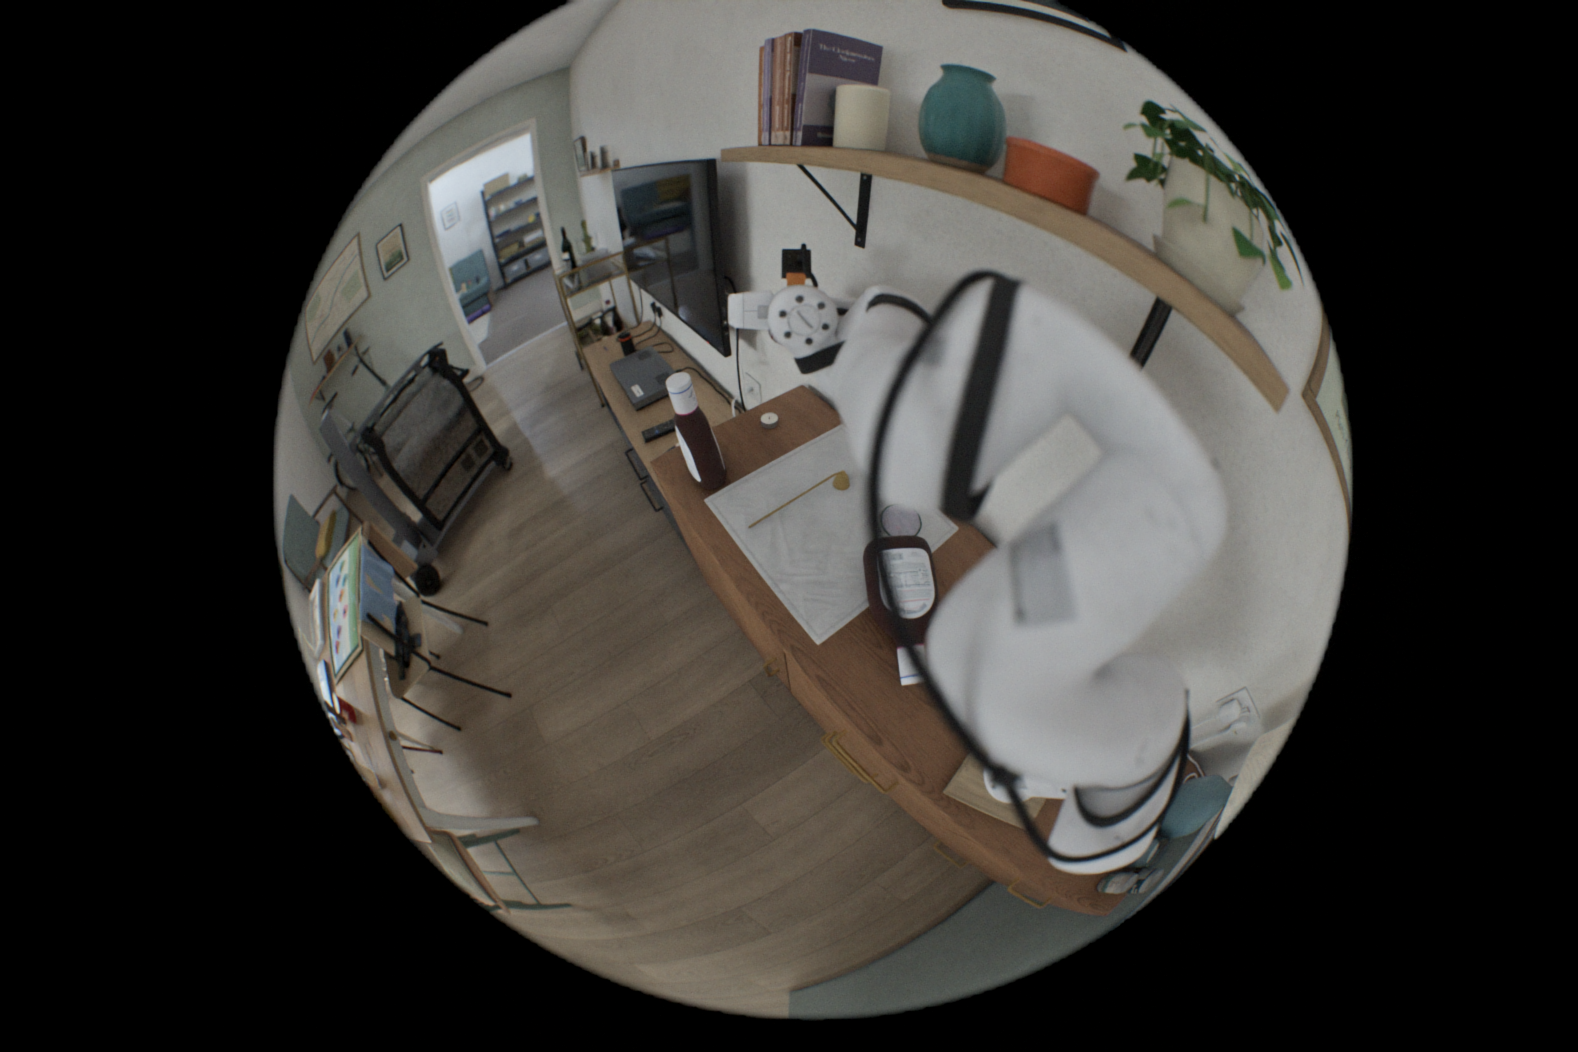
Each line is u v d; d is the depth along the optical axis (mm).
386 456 907
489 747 859
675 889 663
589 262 1516
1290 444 148
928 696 125
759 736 1105
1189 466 100
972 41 182
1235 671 257
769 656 858
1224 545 279
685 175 676
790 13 267
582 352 1775
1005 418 155
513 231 3340
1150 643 437
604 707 1103
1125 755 90
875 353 216
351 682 283
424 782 544
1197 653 341
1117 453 136
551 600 1342
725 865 768
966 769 413
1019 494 591
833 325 382
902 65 280
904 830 876
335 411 1021
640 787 928
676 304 1127
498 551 1451
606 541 1546
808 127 340
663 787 944
